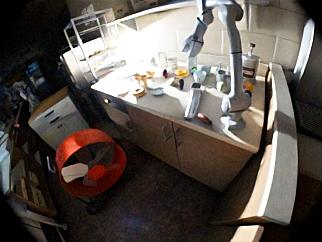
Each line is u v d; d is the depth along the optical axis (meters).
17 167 0.992
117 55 1.729
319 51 0.293
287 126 0.310
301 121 0.417
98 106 2.361
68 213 1.006
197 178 1.048
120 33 1.389
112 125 2.039
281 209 0.163
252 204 0.272
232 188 0.710
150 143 1.158
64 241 0.678
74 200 1.136
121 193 1.188
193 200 1.038
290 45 0.519
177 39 1.048
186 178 1.219
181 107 0.669
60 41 2.909
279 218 0.151
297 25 0.404
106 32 1.517
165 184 1.208
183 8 0.810
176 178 1.238
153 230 0.879
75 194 0.861
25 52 4.190
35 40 5.066
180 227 0.871
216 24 0.765
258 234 0.177
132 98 0.825
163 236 0.828
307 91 0.455
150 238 0.824
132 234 0.861
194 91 0.625
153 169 1.359
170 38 1.080
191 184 1.161
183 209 0.991
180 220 0.919
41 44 5.752
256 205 0.243
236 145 0.474
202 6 0.441
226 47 0.842
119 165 1.269
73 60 1.400
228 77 0.831
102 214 1.018
